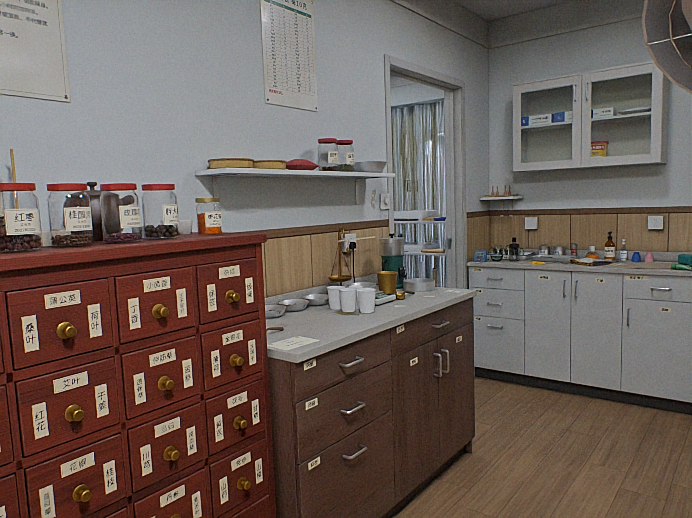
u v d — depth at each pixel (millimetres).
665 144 3355
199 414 1495
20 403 1130
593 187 3708
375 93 2911
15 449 1130
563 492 2378
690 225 3386
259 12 2233
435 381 2396
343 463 1881
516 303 3658
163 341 1401
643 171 3514
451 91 3739
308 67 2476
